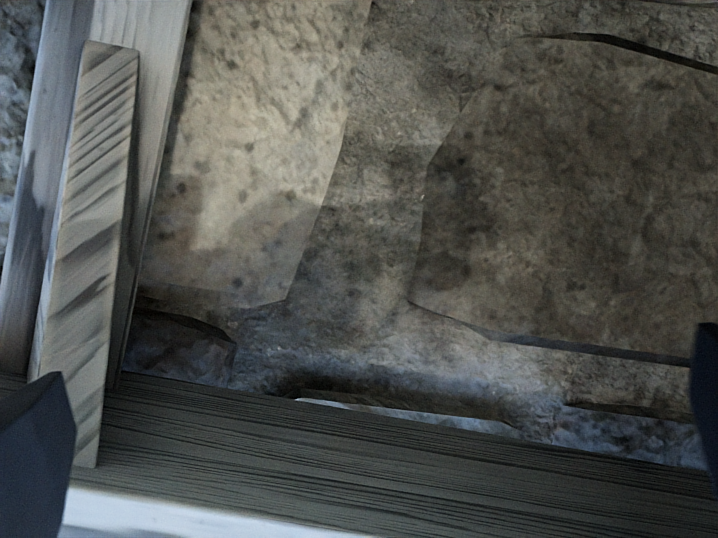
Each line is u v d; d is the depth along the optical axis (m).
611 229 0.507
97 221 0.368
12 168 0.484
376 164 0.501
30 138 0.415
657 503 0.426
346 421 0.468
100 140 0.385
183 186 0.489
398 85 0.493
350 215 0.506
